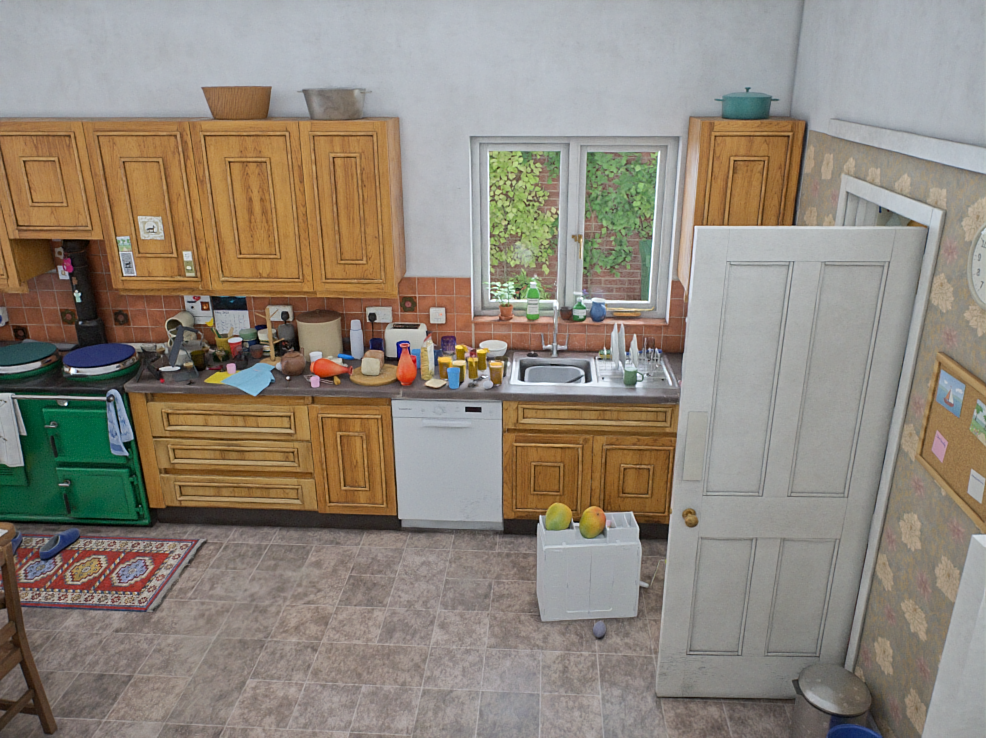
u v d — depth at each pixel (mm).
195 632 3670
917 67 2664
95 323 4637
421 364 4158
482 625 3706
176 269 4237
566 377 4454
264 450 4268
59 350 4708
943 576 2426
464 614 3782
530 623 3718
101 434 4238
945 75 2474
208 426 4245
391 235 4091
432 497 4321
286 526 4508
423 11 4017
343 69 4144
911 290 2621
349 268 4171
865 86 3102
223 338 4514
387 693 3307
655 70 4045
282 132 3932
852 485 2890
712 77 4039
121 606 3841
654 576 3941
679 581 3065
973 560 888
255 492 4379
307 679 3385
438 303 4566
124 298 4684
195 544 4338
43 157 4059
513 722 3158
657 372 4294
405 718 3180
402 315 4607
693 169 3973
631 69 4051
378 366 4178
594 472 4184
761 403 2797
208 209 4105
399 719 3175
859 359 2727
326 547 4315
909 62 2724
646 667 3443
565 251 4547
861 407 2782
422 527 4494
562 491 4233
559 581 3657
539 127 4184
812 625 3135
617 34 3996
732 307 2673
